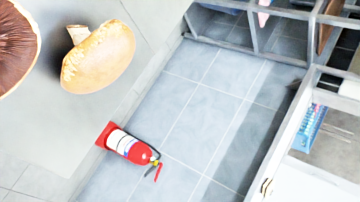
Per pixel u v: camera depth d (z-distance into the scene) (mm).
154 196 1576
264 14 1580
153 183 1616
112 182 1708
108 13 408
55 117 393
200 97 1793
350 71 1557
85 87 350
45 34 344
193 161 1600
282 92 1622
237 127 1610
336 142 3999
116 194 1660
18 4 270
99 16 397
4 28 276
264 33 1707
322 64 1623
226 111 1683
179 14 539
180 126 1739
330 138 4051
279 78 1672
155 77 1983
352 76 1479
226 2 1515
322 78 1583
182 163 1616
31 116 364
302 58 1685
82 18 377
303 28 1785
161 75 1991
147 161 1549
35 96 359
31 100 357
